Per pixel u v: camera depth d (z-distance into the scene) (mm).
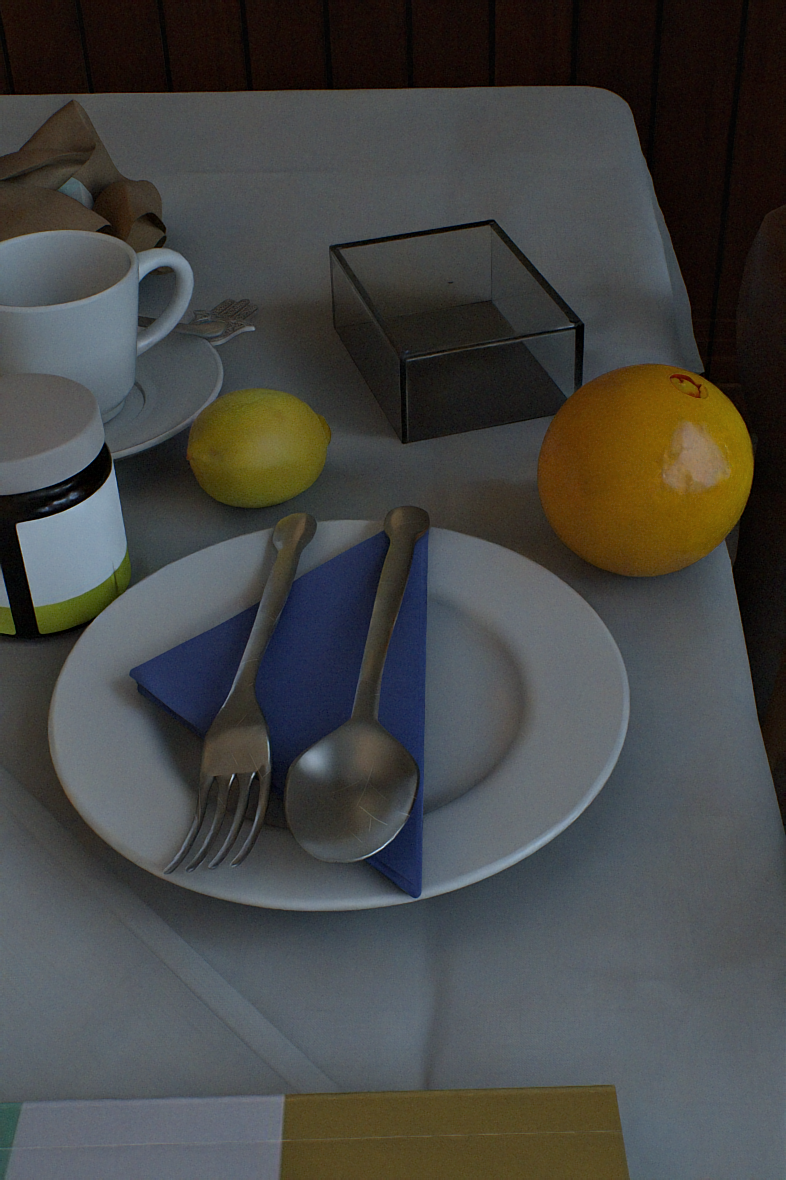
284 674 543
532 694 544
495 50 1805
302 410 652
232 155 983
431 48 1806
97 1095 439
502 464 691
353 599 575
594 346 772
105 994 467
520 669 557
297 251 870
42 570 581
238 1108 416
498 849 481
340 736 502
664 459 566
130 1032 456
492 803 500
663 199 1904
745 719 559
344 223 897
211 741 513
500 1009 459
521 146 979
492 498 670
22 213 794
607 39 1790
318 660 548
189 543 652
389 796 487
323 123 1021
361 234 885
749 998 459
